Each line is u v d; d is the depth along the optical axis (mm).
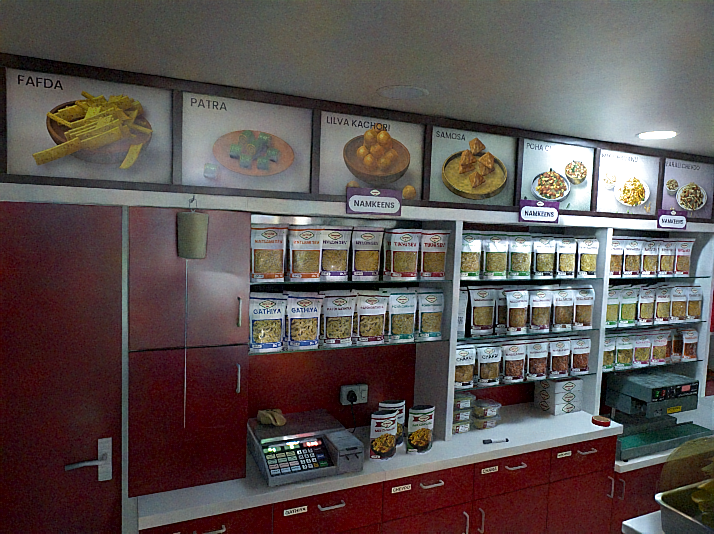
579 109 1949
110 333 1742
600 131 2349
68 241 1666
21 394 1647
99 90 1639
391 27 1217
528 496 2393
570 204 2539
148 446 1769
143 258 1711
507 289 2494
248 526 1827
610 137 2484
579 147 2532
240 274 1852
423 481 2133
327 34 1277
